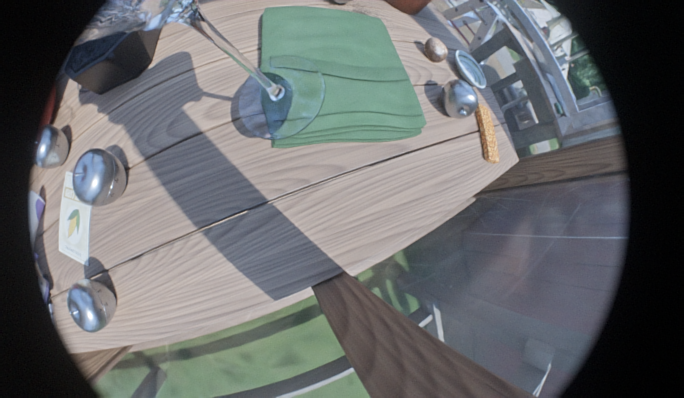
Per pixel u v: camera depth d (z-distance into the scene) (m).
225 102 0.184
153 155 0.163
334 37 0.203
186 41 0.170
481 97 0.310
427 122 0.253
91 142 0.129
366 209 0.217
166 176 0.163
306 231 0.199
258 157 0.191
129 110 0.148
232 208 0.181
